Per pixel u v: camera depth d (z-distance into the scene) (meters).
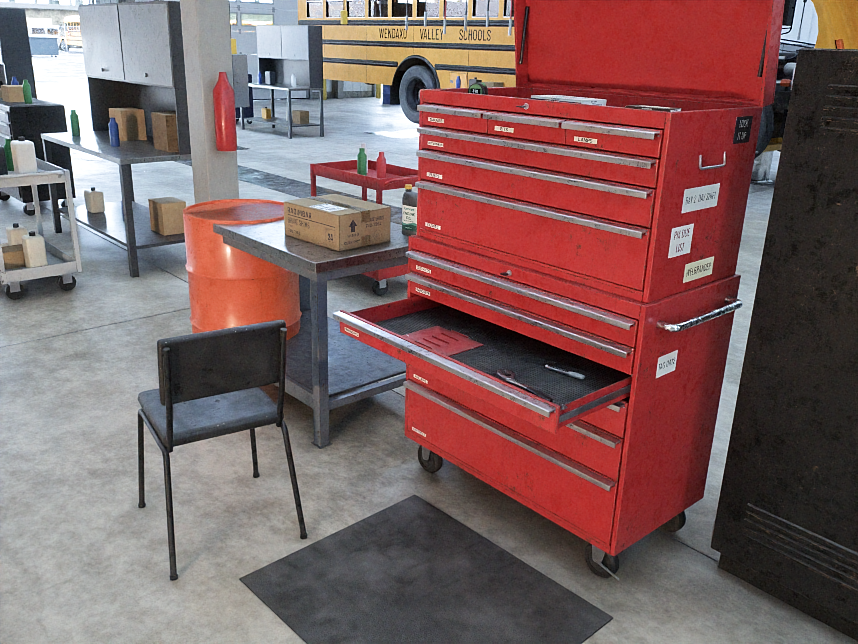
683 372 2.525
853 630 2.437
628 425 2.395
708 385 2.673
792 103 2.206
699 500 3.171
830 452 2.328
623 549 2.581
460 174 2.760
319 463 3.363
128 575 2.633
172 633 2.384
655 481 2.602
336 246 3.360
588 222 2.345
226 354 2.522
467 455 3.005
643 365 2.341
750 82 2.496
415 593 2.580
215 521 2.940
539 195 2.508
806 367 2.330
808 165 2.208
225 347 2.508
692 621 2.498
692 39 2.594
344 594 2.565
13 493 3.080
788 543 2.490
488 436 2.891
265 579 2.625
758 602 2.594
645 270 2.274
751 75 2.486
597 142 2.301
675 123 2.131
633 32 2.748
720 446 3.609
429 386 3.096
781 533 2.501
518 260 2.638
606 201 2.319
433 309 3.126
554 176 2.407
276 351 2.618
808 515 2.420
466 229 2.794
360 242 3.427
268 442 3.525
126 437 3.532
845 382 2.253
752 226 8.177
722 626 2.481
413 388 3.125
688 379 2.562
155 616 2.452
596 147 2.307
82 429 3.591
